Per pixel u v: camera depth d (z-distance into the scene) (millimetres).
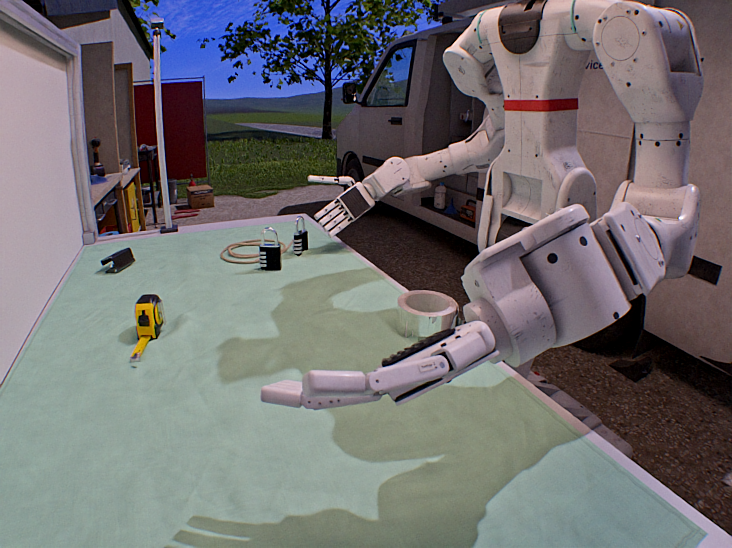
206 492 384
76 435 434
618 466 407
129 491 370
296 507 377
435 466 432
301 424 495
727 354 1296
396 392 270
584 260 281
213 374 585
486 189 851
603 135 1653
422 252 3621
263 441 464
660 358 1972
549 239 289
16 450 391
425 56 3113
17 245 642
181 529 337
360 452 453
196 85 5265
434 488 402
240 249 1129
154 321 659
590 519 344
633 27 435
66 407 479
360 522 362
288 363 612
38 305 721
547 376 1888
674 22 437
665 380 1782
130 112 3227
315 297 846
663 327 1578
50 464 382
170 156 5470
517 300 282
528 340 279
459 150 1090
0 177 579
